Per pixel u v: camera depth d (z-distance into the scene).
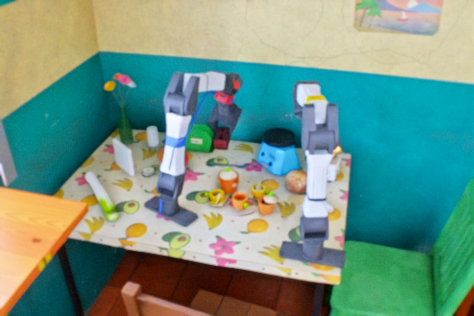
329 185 1.766
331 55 1.780
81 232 1.562
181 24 1.874
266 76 1.893
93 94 2.033
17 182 1.611
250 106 1.980
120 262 2.497
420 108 1.791
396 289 1.744
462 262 1.549
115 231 1.561
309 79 1.852
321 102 1.302
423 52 1.682
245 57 1.875
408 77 1.743
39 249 1.195
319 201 1.349
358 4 1.658
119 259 2.486
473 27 1.591
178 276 2.409
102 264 2.304
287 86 1.891
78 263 2.078
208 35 1.868
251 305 1.673
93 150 2.093
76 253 2.052
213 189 1.692
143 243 1.514
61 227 1.269
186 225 1.573
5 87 1.492
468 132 1.786
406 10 1.624
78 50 1.875
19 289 1.090
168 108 1.519
